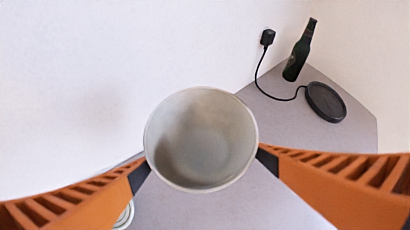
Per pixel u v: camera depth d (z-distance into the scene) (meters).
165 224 0.169
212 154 0.116
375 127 0.323
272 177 0.242
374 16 0.271
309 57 0.617
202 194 0.217
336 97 0.407
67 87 0.107
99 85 0.137
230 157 0.107
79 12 0.081
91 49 0.110
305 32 0.353
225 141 0.119
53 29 0.070
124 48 0.137
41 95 0.083
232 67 0.318
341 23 0.414
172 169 0.090
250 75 0.417
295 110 0.373
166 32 0.163
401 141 0.253
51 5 0.057
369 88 0.400
